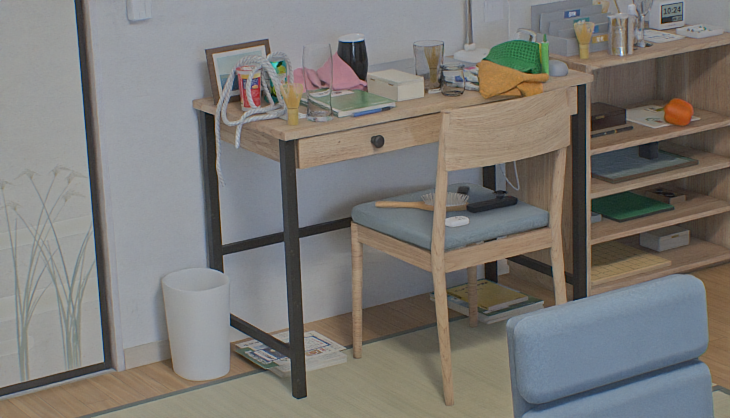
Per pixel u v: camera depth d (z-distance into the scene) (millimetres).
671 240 5731
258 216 5166
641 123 5553
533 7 5427
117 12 4791
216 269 5054
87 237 4912
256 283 5210
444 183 4541
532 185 5508
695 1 5689
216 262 5050
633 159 5644
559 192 4773
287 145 4586
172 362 5007
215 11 4950
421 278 5535
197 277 5031
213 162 4977
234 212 5119
